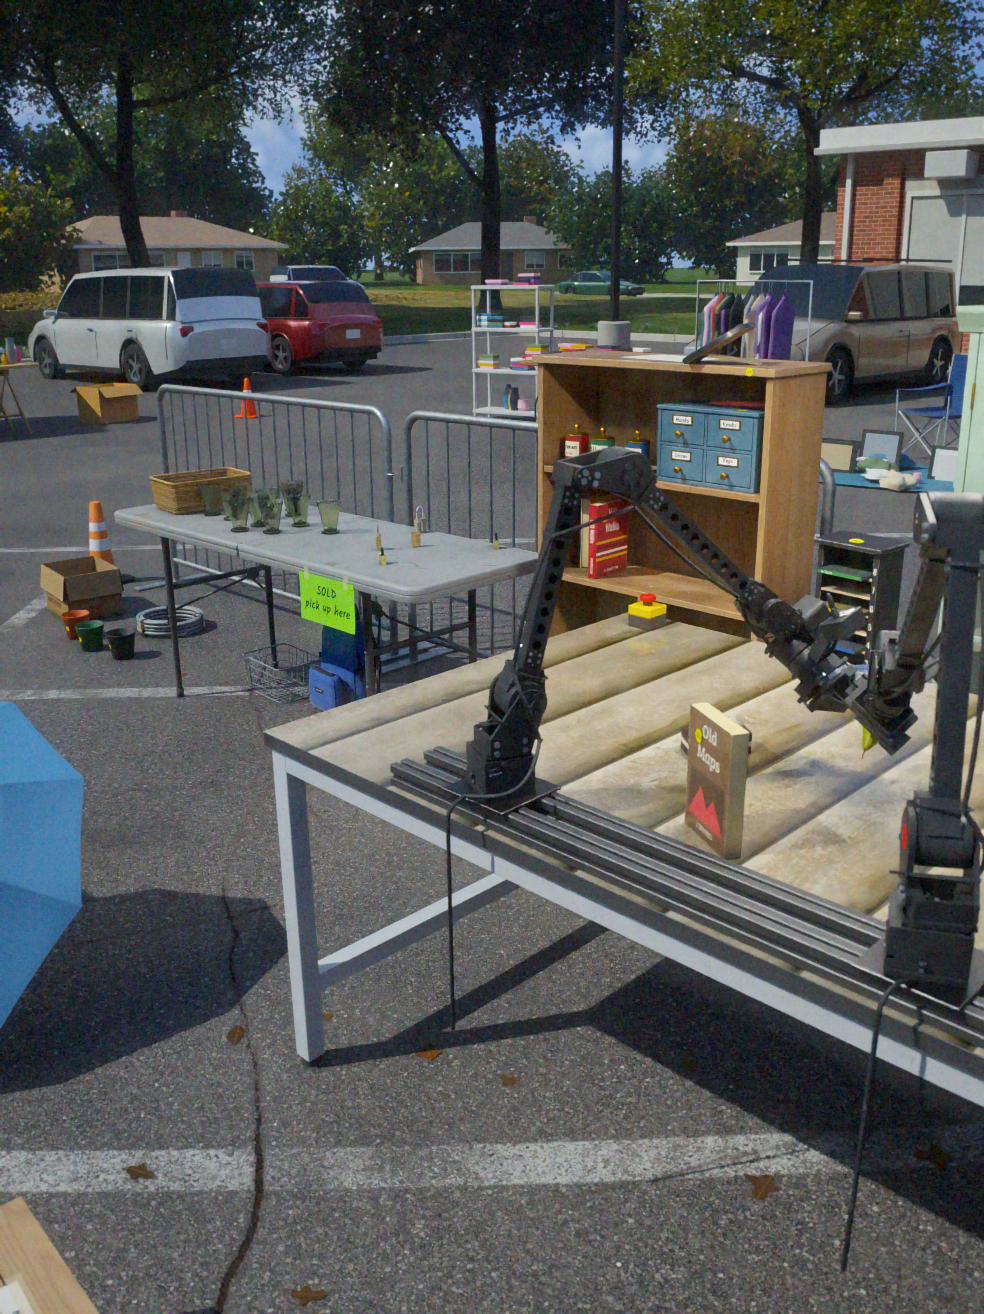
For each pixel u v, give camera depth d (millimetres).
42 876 2481
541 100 38581
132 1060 2490
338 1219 2059
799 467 2987
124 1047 2533
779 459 2906
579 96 34082
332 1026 2605
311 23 29326
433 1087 2403
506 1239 2012
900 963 1351
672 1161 2189
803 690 1982
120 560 6949
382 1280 1928
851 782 1987
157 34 29000
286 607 5915
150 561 6914
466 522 7881
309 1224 2047
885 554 2719
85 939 2954
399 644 3787
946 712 1338
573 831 1739
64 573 5958
